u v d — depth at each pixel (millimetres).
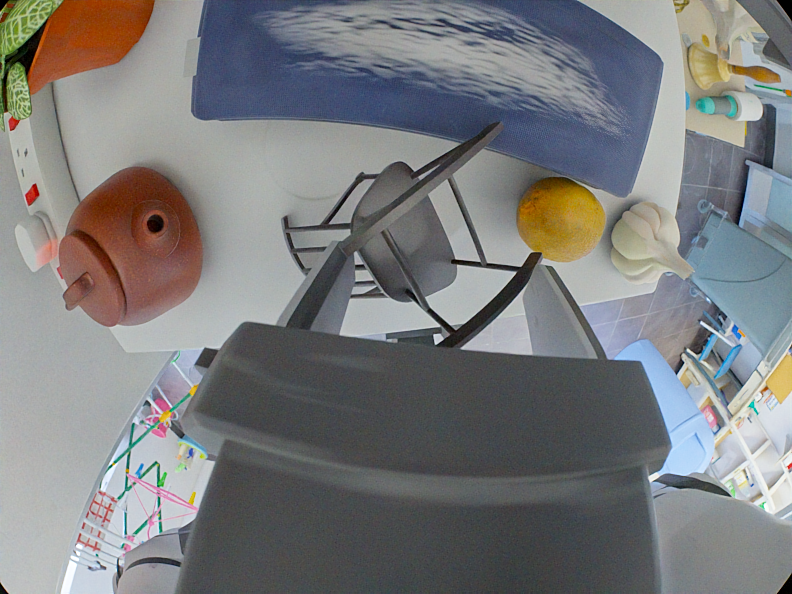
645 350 1463
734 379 1158
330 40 77
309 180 151
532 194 122
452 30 73
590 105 84
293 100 90
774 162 543
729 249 755
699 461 786
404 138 137
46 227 113
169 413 1118
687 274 113
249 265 182
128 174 113
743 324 636
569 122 90
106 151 124
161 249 123
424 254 130
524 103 88
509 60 78
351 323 208
